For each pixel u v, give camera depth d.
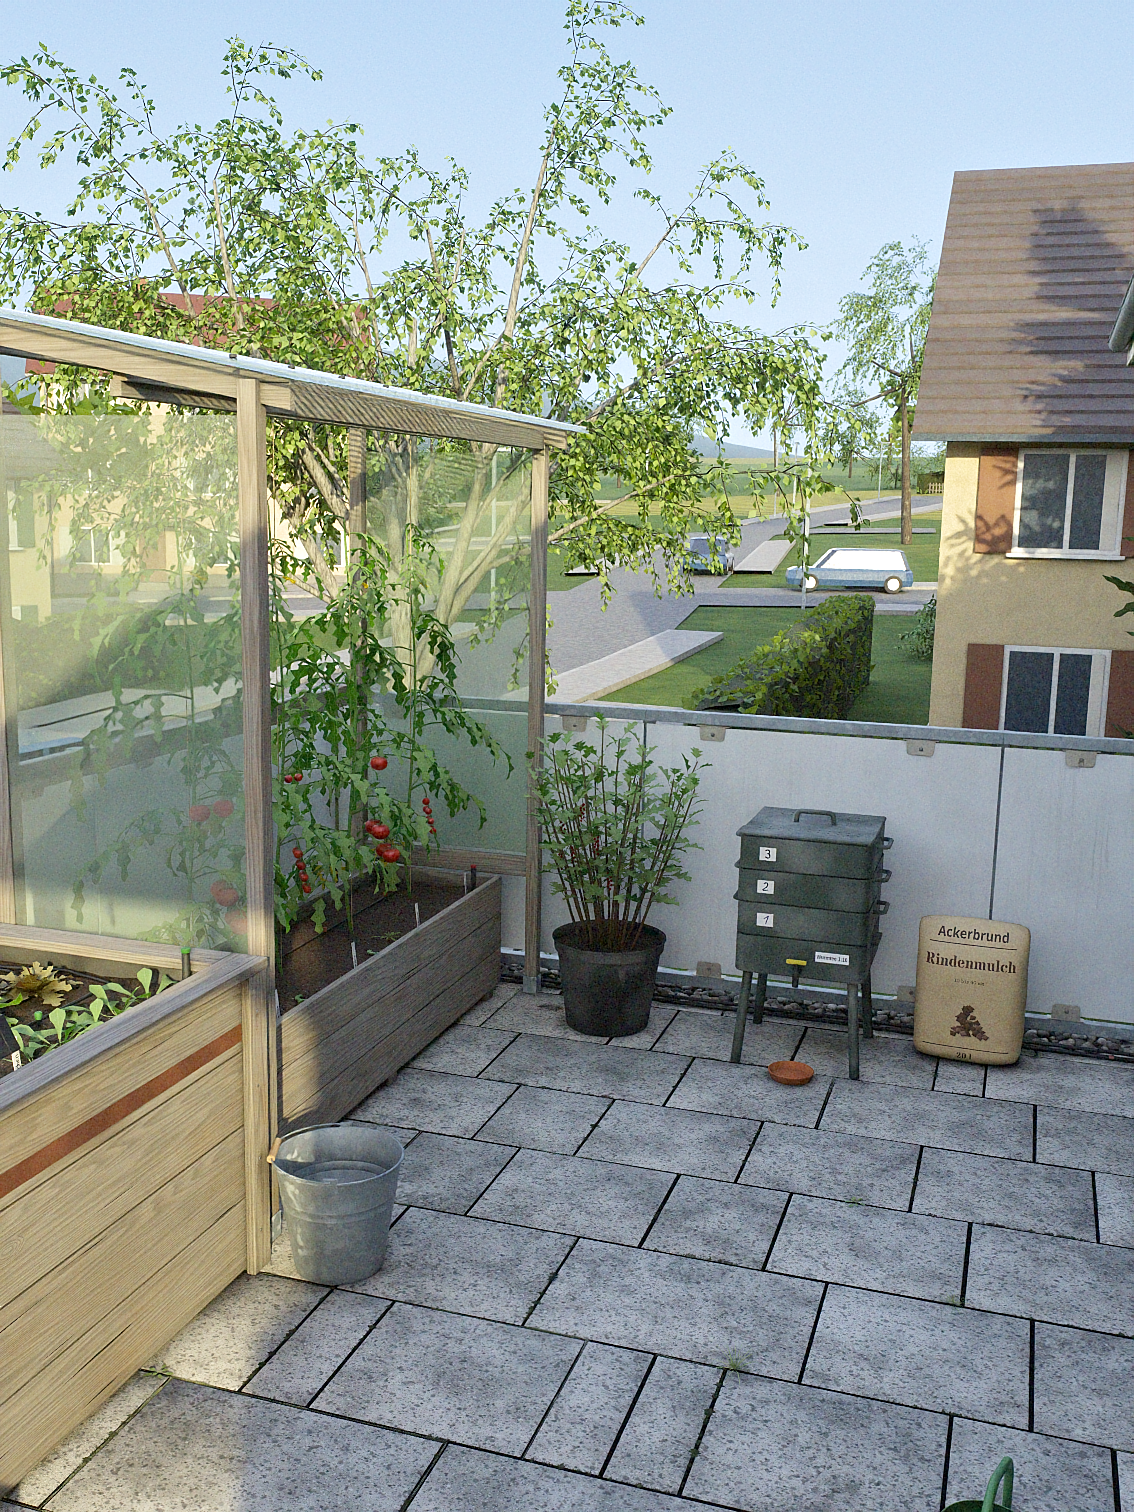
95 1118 2.605
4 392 9.416
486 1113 4.053
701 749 4.929
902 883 4.786
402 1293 3.121
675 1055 4.511
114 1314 2.709
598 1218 3.467
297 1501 2.464
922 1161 3.811
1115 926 4.594
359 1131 3.333
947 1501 2.497
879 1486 2.532
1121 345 10.244
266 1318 3.014
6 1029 1.064
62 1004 3.011
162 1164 2.828
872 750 4.746
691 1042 4.623
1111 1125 4.057
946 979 4.442
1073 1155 3.862
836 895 4.267
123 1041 2.629
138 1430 2.642
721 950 5.024
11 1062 2.695
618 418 10.291
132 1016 2.742
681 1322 3.030
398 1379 2.813
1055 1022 4.698
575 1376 2.834
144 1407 2.709
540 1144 3.861
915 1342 2.974
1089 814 4.563
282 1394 2.758
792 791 4.853
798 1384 2.859
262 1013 3.120
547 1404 2.744
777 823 4.442
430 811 4.791
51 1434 2.551
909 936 4.807
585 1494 2.495
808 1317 3.059
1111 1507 2.491
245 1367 2.842
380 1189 3.120
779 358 10.828
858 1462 2.595
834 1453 2.618
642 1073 4.362
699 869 5.001
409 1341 2.942
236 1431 2.645
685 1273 3.225
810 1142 3.908
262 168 9.767
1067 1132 4.005
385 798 3.981
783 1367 2.878
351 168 7.702
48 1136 2.481
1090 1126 4.048
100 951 3.152
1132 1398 2.802
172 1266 2.890
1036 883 4.649
